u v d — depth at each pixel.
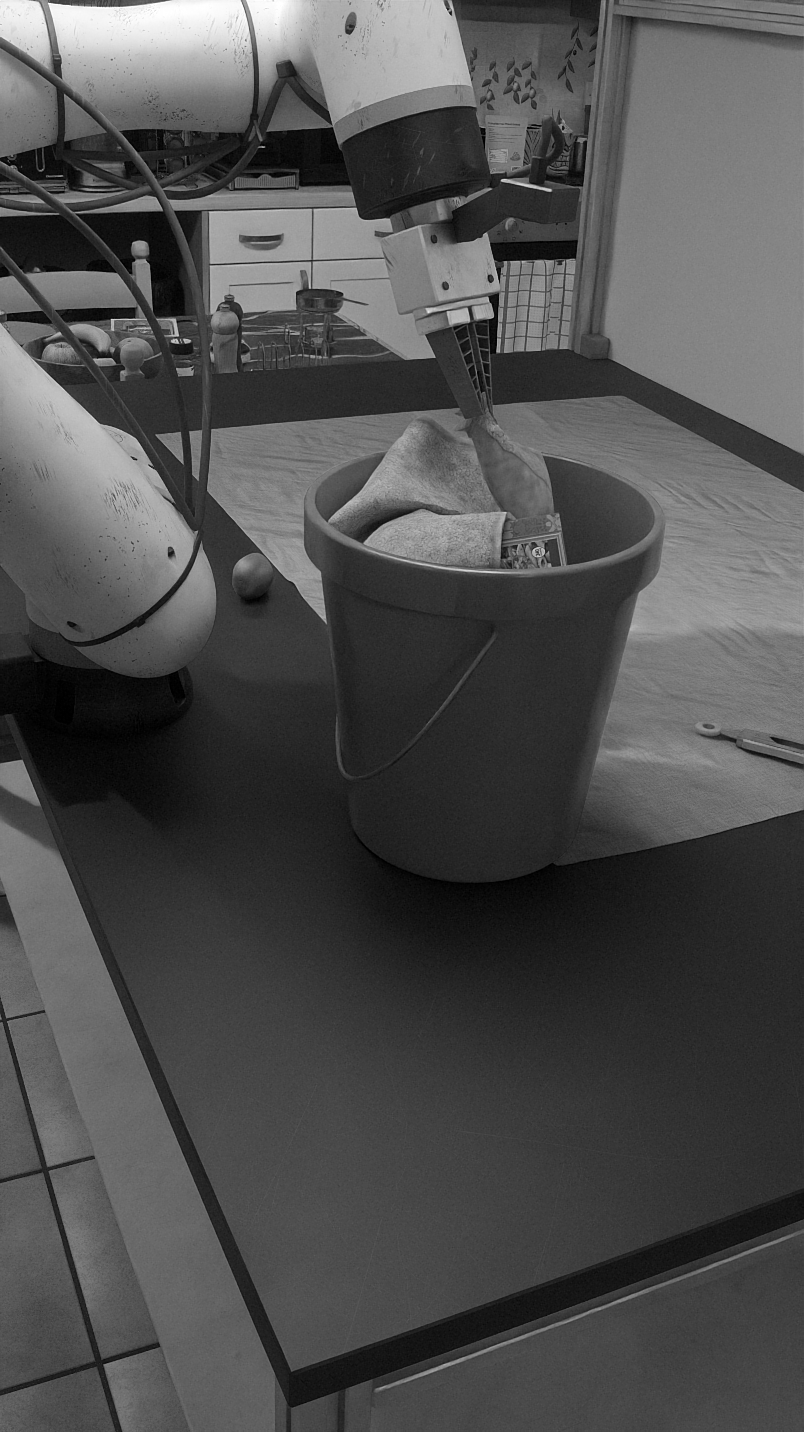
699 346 2.247
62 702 1.252
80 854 1.090
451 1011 0.950
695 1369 1.452
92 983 1.948
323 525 0.969
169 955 0.988
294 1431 0.758
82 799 1.158
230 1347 1.451
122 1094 1.764
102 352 2.588
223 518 1.725
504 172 1.005
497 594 0.915
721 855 1.130
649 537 0.972
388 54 0.945
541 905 1.060
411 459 1.087
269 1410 1.389
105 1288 1.781
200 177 4.006
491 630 0.940
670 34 2.174
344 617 0.997
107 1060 1.816
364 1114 0.863
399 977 0.979
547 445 2.035
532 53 4.522
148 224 4.305
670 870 1.108
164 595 1.017
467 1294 0.749
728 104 2.078
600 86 2.315
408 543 1.012
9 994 2.267
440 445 1.117
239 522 1.713
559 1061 0.912
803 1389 1.435
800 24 1.862
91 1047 1.836
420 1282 0.755
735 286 2.138
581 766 1.056
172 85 1.036
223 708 1.305
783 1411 1.411
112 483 0.980
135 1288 1.783
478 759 1.004
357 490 1.096
